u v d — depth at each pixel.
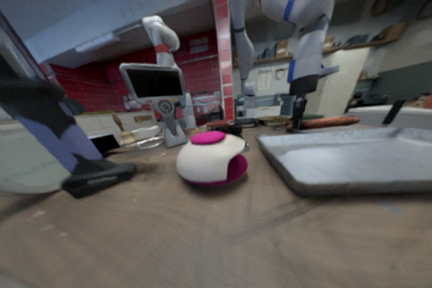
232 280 0.063
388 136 0.212
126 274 0.070
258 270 0.066
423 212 0.081
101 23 1.764
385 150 0.174
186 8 1.587
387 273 0.056
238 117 3.240
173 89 0.304
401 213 0.083
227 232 0.090
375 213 0.087
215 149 0.122
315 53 0.236
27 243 0.096
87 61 2.559
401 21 2.024
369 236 0.073
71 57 2.305
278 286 0.058
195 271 0.069
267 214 0.101
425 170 0.120
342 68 1.849
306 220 0.091
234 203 0.118
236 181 0.153
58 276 0.071
